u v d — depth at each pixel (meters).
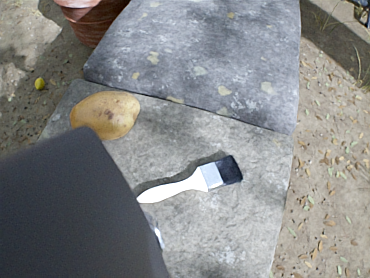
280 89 0.572
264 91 0.567
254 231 0.432
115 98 0.458
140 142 0.502
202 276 0.396
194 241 0.423
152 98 0.548
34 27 1.731
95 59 0.596
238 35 0.648
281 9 0.717
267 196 0.461
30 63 1.557
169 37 0.634
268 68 0.600
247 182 0.472
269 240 0.424
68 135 0.069
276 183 0.472
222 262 0.407
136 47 0.616
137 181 0.467
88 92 0.551
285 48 0.636
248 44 0.634
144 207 0.446
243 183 0.471
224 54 0.613
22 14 1.815
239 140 0.510
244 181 0.473
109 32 0.640
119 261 0.051
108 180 0.076
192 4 0.703
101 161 0.080
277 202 0.456
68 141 0.064
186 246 0.418
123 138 0.504
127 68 0.584
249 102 0.552
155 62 0.594
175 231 0.429
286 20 0.693
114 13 1.359
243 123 0.528
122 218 0.069
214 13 0.687
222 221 0.439
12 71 1.523
